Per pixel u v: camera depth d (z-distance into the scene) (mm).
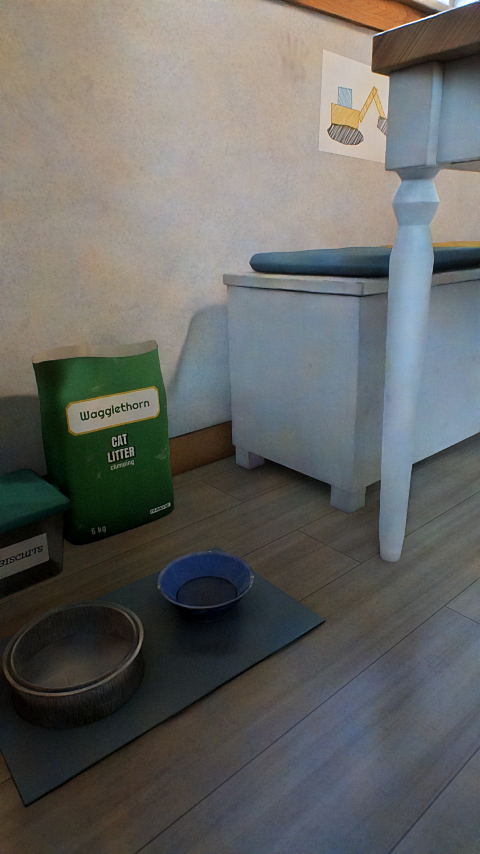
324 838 504
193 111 1093
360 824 515
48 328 1007
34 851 500
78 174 977
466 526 1021
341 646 735
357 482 1051
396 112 706
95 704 623
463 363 1210
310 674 690
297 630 761
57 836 512
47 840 508
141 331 1134
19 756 587
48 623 729
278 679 684
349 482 1046
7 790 555
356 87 1362
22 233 940
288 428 1141
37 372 910
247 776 563
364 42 1345
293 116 1258
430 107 672
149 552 964
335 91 1320
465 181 1770
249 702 652
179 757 585
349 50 1320
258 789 550
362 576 882
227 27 1098
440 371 1154
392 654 719
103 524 994
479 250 1176
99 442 949
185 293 1181
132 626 707
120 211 1044
